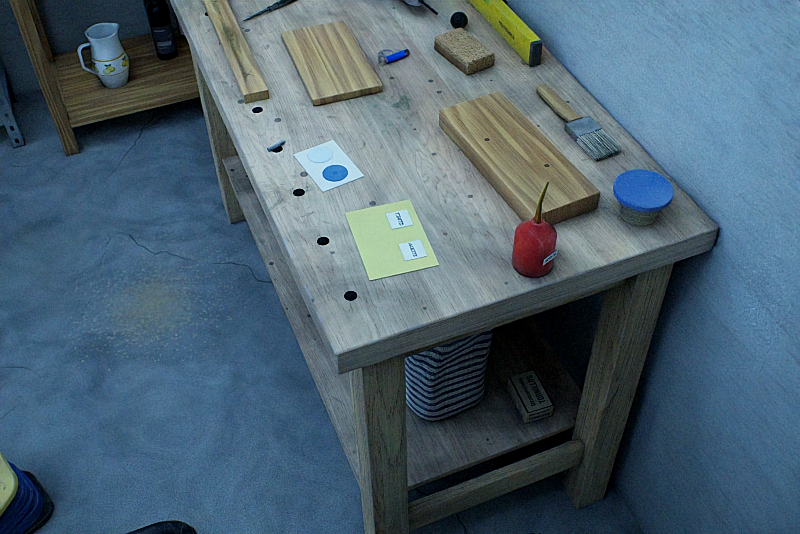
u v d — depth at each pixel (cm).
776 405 133.0
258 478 200.6
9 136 283.3
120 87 287.3
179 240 255.4
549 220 132.1
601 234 131.9
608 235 131.7
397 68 163.4
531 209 130.8
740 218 128.3
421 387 173.5
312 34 169.0
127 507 195.8
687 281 146.2
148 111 299.7
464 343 163.9
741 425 143.4
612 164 143.3
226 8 175.5
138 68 295.0
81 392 217.9
